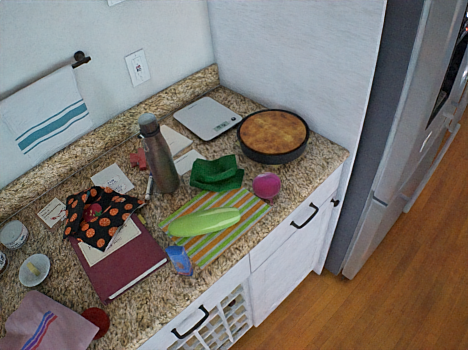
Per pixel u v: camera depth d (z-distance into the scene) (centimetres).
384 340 136.0
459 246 164.7
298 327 146.4
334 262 154.0
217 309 100.1
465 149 218.8
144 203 90.6
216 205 88.7
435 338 132.0
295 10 83.5
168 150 84.3
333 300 154.1
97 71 93.4
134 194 94.2
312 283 162.0
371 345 135.4
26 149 81.2
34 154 83.7
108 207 89.4
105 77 96.5
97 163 105.3
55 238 84.7
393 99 81.4
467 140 225.5
